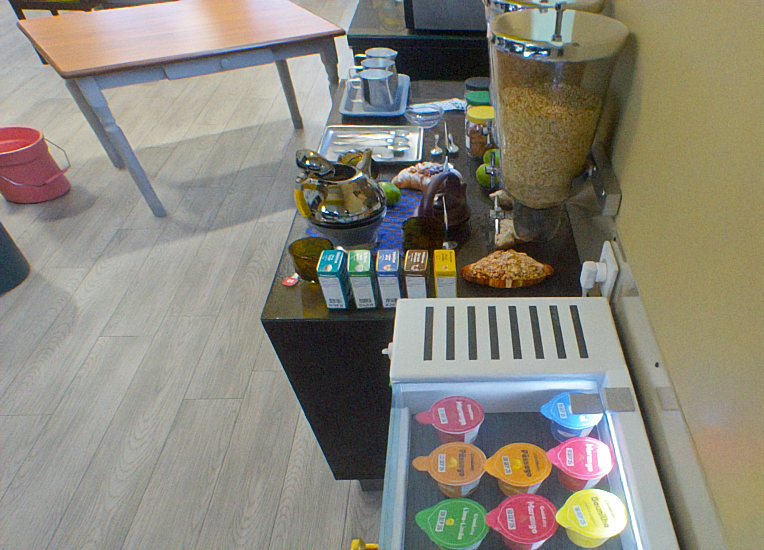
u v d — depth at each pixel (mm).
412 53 2194
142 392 2023
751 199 499
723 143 549
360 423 1388
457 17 2128
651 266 767
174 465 1823
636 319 840
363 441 1462
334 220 1100
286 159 3191
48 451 1844
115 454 1844
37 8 3755
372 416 1363
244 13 2669
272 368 2119
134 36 2420
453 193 1268
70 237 2635
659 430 750
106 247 2591
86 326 2240
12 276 2350
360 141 1528
